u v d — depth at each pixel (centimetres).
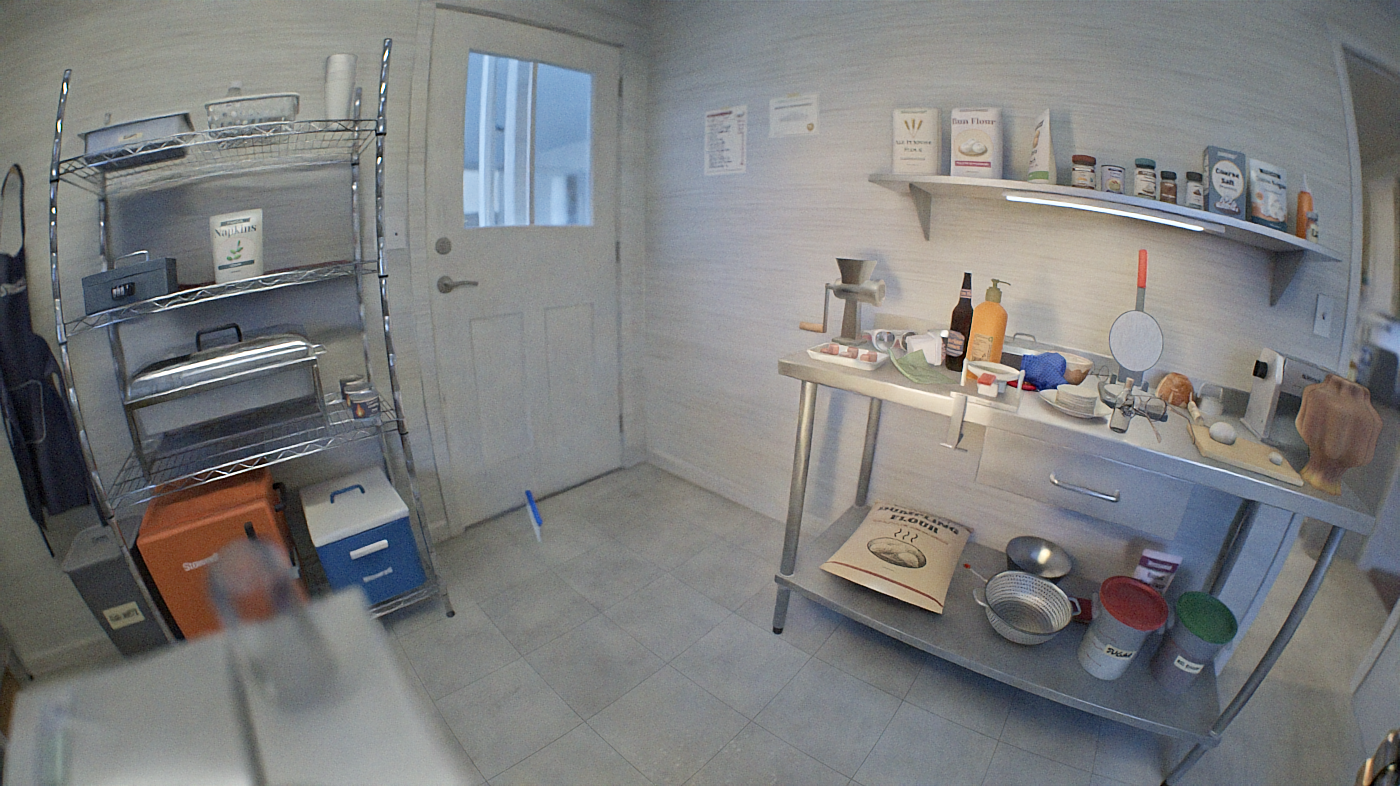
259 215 83.4
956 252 131.6
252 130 73.2
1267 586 66.9
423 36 122.5
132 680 13.4
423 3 117.4
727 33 165.3
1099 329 105.9
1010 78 104.6
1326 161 38.6
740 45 163.2
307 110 104.3
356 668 24.8
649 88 199.9
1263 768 36.2
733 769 91.8
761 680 119.5
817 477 184.7
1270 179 51.7
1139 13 69.0
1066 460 73.1
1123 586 83.0
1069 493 73.3
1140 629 67.5
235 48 77.8
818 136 153.1
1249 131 57.2
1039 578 105.5
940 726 97.4
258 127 74.1
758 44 157.9
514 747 93.4
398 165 133.5
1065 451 73.1
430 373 159.3
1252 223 54.3
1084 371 88.6
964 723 96.6
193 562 72.6
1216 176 63.4
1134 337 87.2
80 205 52.5
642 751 96.5
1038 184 91.4
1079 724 85.0
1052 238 110.2
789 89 155.3
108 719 9.4
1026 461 78.8
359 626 28.7
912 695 109.2
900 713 103.9
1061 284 111.4
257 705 18.9
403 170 135.4
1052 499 75.9
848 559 123.0
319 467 133.8
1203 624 62.0
